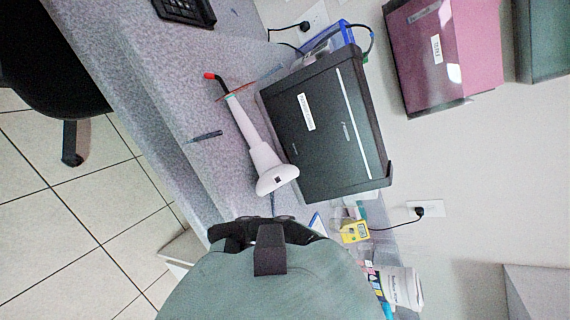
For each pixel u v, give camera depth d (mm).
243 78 387
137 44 240
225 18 585
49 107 473
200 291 82
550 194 568
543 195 577
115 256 820
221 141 315
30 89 446
